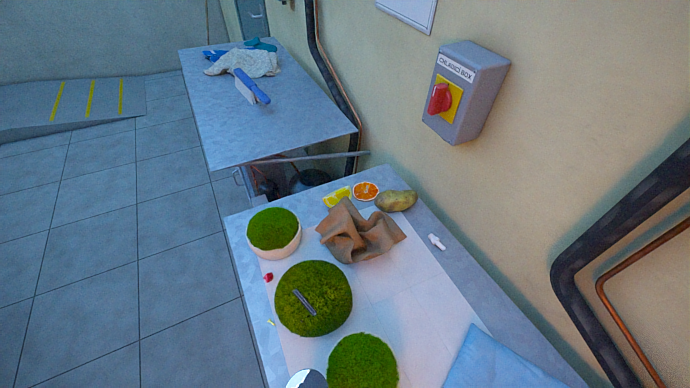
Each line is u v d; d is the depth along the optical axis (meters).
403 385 0.434
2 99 2.659
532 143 0.460
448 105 0.489
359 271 0.560
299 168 1.615
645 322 0.397
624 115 0.345
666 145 0.320
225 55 1.151
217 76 1.101
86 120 2.575
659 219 0.347
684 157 0.278
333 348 0.427
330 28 0.968
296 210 0.660
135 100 2.916
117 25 2.929
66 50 2.879
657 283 0.370
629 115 0.341
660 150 0.326
